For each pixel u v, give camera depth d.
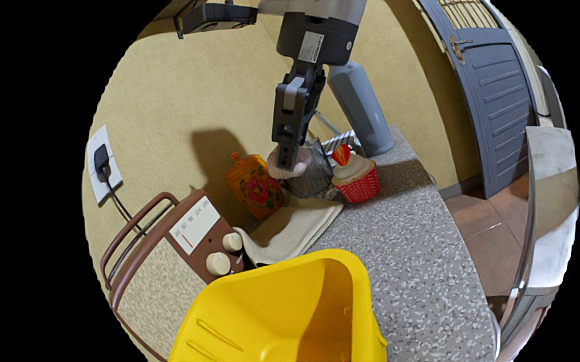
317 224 0.292
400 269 0.175
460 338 0.095
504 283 0.714
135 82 0.247
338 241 0.254
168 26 0.316
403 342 0.116
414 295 0.146
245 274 0.132
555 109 0.509
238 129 0.574
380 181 0.330
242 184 0.393
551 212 0.159
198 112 0.437
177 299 0.166
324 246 0.258
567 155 0.172
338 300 0.124
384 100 1.214
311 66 0.167
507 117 0.989
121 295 0.097
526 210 0.928
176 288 0.171
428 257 0.170
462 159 1.309
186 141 0.386
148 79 0.287
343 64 0.182
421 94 1.155
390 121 1.273
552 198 0.170
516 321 0.152
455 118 1.185
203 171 0.414
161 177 0.308
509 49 0.757
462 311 0.112
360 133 0.414
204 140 0.439
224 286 0.137
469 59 0.842
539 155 0.245
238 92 0.624
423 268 0.163
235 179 0.391
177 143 0.361
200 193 0.255
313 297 0.126
